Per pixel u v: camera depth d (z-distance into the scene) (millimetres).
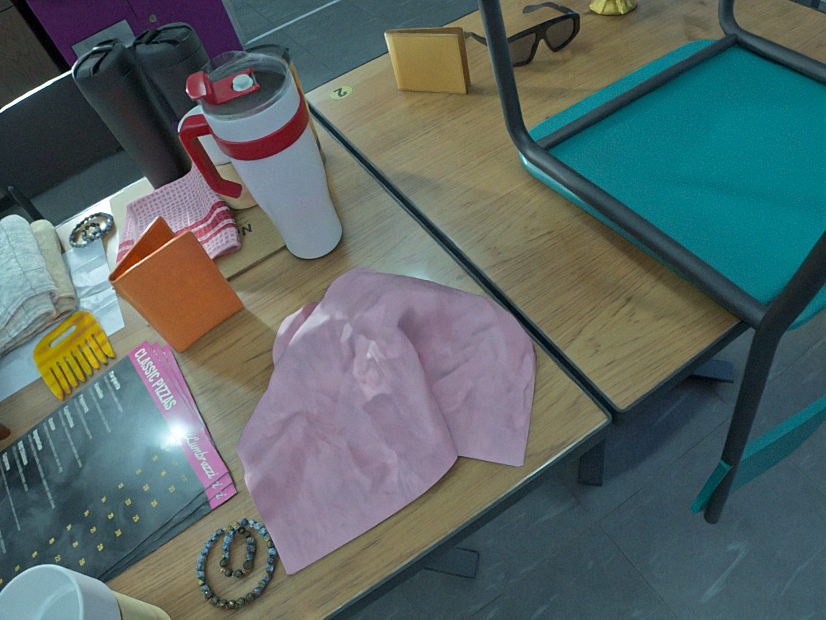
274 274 636
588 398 468
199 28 2075
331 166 740
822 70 614
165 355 592
